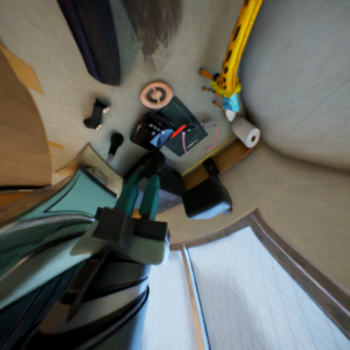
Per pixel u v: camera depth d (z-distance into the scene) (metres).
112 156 0.260
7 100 0.709
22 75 0.173
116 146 0.282
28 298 0.183
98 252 0.061
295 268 0.255
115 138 0.292
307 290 0.246
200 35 0.162
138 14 0.143
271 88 0.192
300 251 0.206
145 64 0.169
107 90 0.187
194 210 0.147
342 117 0.169
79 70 0.165
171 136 0.358
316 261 0.191
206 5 0.152
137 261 0.059
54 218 0.175
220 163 0.440
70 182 0.215
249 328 0.280
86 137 0.265
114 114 0.251
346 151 0.192
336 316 0.233
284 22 0.161
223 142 0.422
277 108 0.203
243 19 0.091
